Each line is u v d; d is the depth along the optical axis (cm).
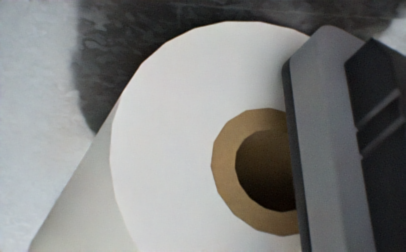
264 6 14.1
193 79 13.6
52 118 17.6
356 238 10.9
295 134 12.4
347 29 14.3
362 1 13.7
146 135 13.0
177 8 14.4
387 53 12.2
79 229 14.0
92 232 13.5
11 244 22.8
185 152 13.1
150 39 15.1
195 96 13.5
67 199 14.8
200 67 13.7
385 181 11.3
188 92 13.5
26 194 20.4
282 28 14.4
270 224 13.0
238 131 13.4
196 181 13.0
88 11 14.8
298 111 12.5
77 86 16.6
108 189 12.8
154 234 12.5
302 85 12.7
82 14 14.8
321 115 12.1
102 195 13.0
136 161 12.8
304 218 11.5
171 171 12.9
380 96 12.0
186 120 13.3
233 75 13.8
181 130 13.2
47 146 18.5
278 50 14.2
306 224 11.4
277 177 14.4
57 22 15.1
